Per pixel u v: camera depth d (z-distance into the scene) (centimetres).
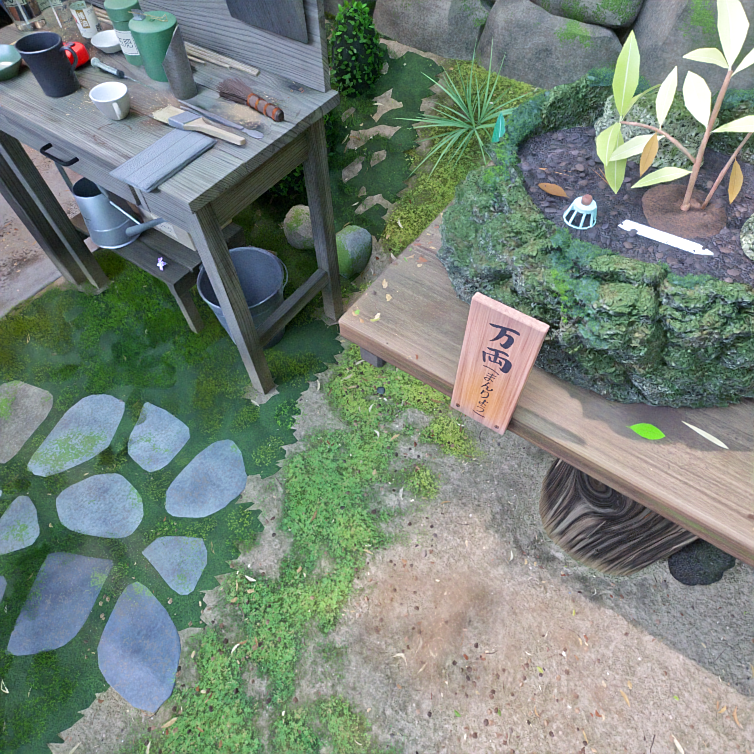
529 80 167.3
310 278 146.3
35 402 150.0
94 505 133.0
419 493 135.0
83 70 113.2
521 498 133.9
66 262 167.6
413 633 116.7
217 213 102.2
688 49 138.0
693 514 61.8
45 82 104.3
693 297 49.9
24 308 169.2
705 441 67.1
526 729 106.7
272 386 151.9
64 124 101.7
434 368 73.6
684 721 107.3
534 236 58.9
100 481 136.6
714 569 111.5
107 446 142.2
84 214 142.9
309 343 161.4
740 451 66.3
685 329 51.6
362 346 79.9
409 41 180.4
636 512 94.4
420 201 174.5
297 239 177.9
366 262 176.5
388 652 114.6
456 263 72.5
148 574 123.7
